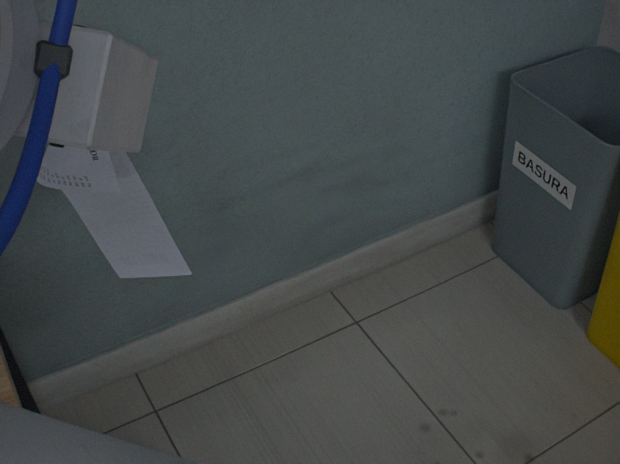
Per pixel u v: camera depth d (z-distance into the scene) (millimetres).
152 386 1464
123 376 1470
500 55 1505
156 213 473
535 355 1510
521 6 1452
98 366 1417
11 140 1065
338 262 1607
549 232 1522
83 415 1409
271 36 1197
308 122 1347
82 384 1423
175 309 1453
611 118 1622
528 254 1617
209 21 1122
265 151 1335
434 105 1491
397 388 1457
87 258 1267
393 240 1662
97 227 495
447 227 1741
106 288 1329
